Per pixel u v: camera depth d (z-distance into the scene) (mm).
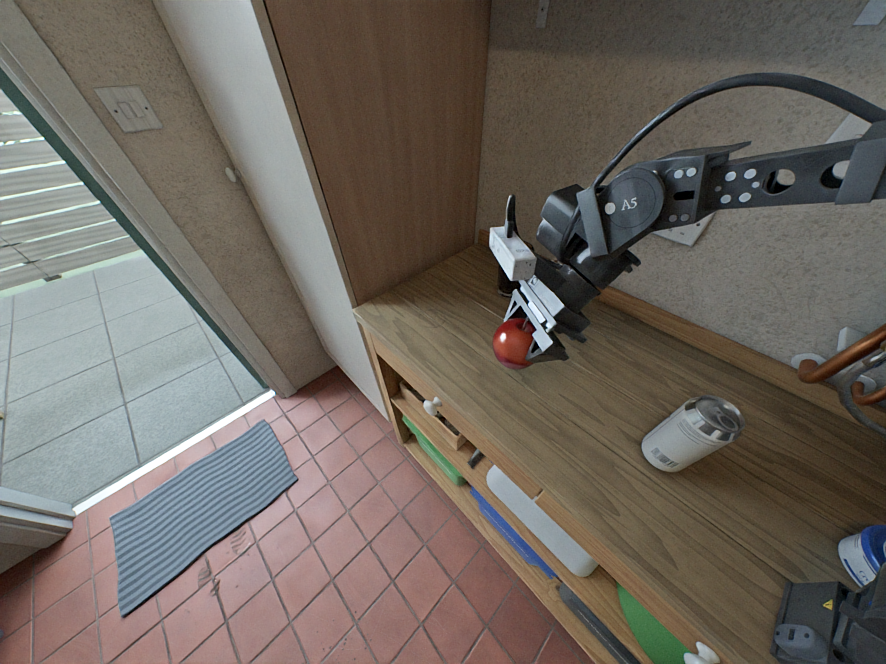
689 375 604
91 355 1763
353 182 607
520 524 769
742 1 402
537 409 551
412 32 537
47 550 1106
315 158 534
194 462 1316
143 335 1876
